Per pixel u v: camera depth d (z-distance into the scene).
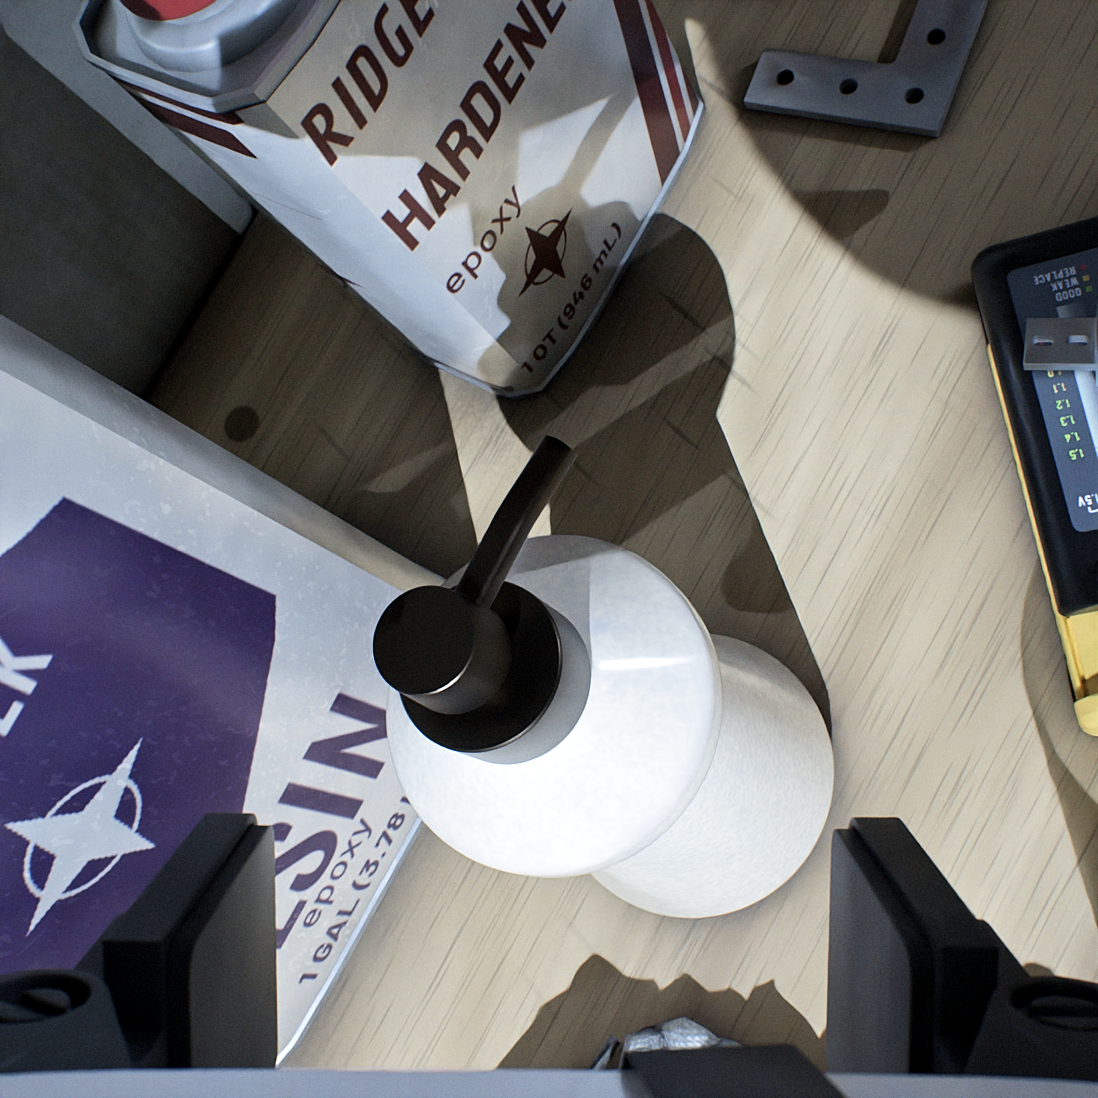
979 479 0.386
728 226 0.435
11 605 0.248
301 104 0.304
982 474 0.387
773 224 0.430
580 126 0.390
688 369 0.426
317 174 0.322
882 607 0.386
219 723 0.312
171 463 0.275
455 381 0.453
